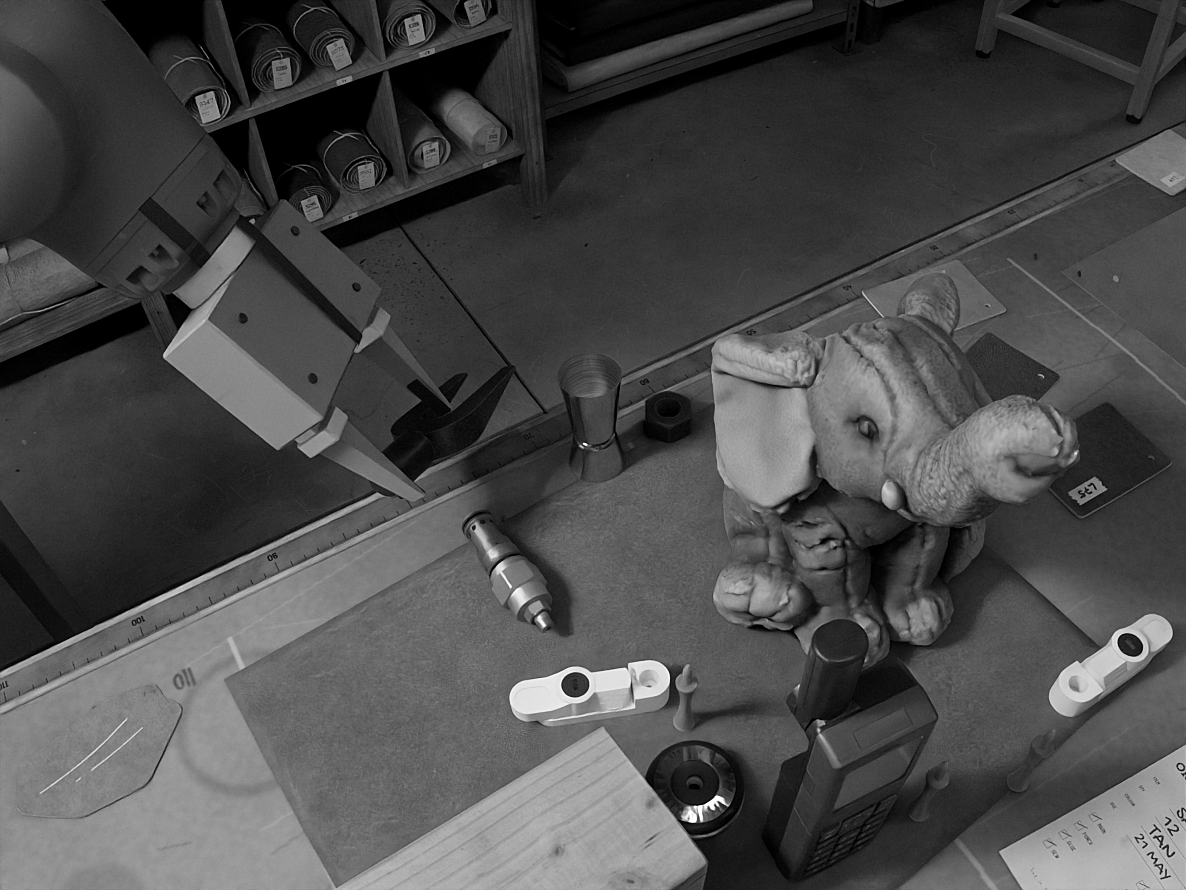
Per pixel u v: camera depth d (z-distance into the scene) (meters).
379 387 2.004
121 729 0.620
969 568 0.675
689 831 0.560
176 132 0.523
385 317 0.664
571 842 0.481
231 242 0.561
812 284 2.149
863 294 0.850
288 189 2.055
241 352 0.542
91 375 2.065
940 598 0.627
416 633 0.661
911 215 2.291
